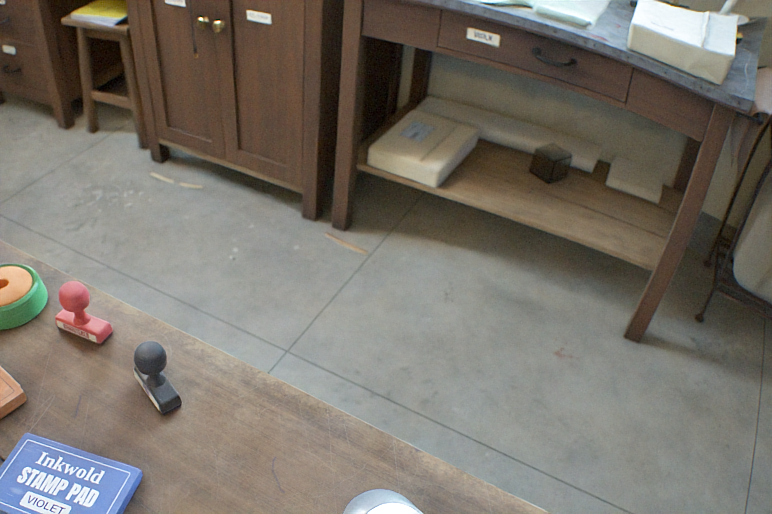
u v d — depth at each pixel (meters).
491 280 1.826
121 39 2.102
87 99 2.353
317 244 1.953
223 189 2.169
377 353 1.634
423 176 1.766
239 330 1.698
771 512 1.257
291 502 0.504
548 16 1.286
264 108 1.868
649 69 1.171
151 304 1.773
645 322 1.590
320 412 0.566
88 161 2.307
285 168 1.958
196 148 2.126
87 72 2.273
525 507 0.498
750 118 1.183
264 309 1.754
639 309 1.579
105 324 0.623
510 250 1.920
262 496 0.508
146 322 0.648
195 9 1.776
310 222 2.032
